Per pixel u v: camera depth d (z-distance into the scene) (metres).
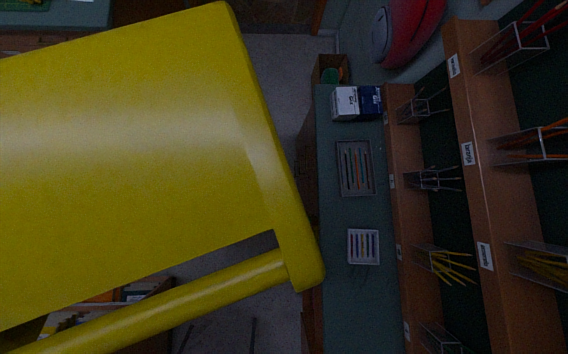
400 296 0.727
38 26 0.799
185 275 1.525
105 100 0.375
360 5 1.378
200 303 0.359
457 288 0.643
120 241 0.341
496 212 0.443
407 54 0.787
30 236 0.337
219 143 0.372
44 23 0.794
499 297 0.409
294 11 1.934
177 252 0.343
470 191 0.467
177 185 0.358
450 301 0.669
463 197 0.621
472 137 0.462
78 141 0.362
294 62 1.843
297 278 0.348
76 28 0.811
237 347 1.460
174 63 0.391
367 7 1.277
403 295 0.710
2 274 0.327
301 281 0.351
